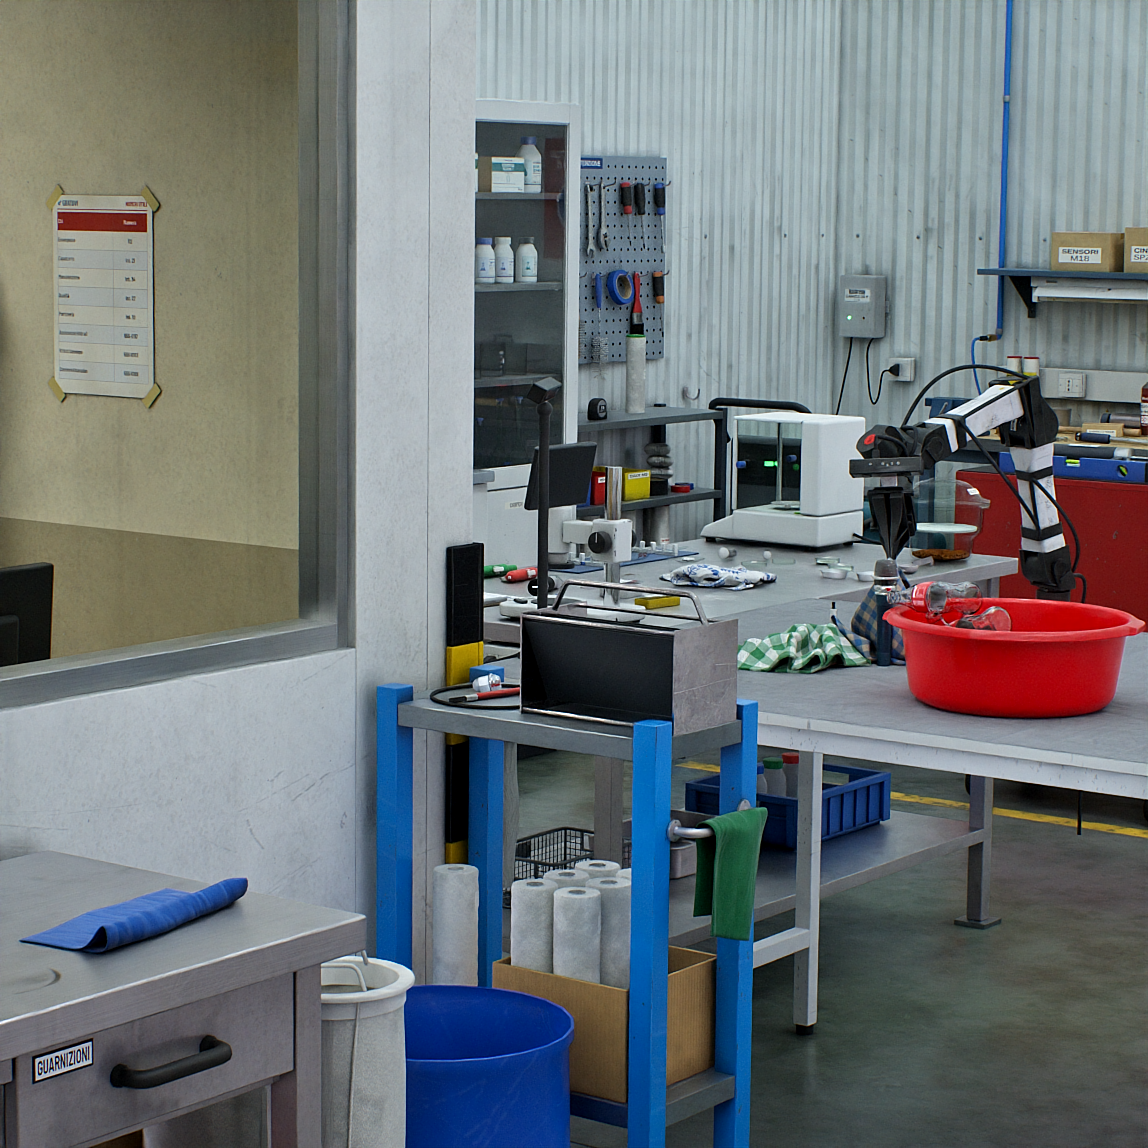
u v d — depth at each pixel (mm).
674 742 3656
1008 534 7856
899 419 10372
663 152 9553
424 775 4028
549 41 9009
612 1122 3722
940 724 4352
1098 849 7443
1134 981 6190
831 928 6609
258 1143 3440
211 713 3671
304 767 3824
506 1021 3775
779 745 4440
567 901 3752
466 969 3909
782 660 4846
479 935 4084
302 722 3813
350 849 3914
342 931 3109
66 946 2986
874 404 10301
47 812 3457
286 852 3810
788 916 6715
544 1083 3546
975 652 4381
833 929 6600
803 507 6633
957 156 10134
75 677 3495
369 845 3946
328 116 3795
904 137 10246
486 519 7984
